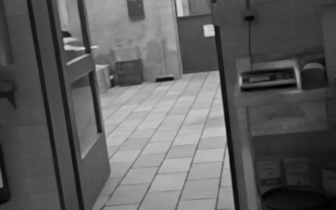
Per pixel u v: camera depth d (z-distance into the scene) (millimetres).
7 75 3243
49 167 3303
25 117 3271
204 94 7901
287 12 2954
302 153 3071
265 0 2960
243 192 3157
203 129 5774
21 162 3324
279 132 2381
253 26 2991
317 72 2490
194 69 9967
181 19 9849
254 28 2992
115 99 8505
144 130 6091
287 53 2960
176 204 3726
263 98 2348
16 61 3220
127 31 9958
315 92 2313
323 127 2351
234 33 3012
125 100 8287
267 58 2980
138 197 3961
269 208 2703
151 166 4684
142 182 4288
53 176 3309
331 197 2854
